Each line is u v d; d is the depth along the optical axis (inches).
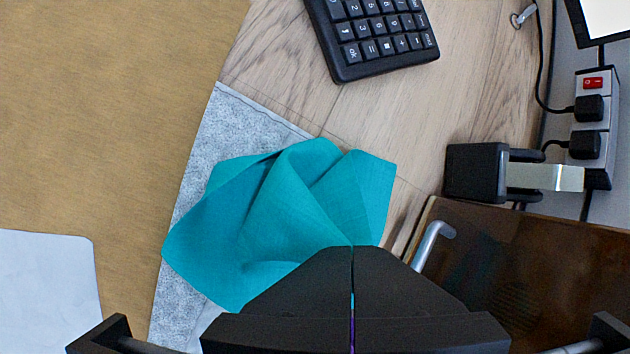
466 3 11.80
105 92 6.59
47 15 5.58
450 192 10.88
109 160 6.77
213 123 7.86
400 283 3.39
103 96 6.58
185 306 7.77
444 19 11.19
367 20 8.91
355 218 6.78
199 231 7.64
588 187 10.33
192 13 7.41
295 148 7.32
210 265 7.75
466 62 11.78
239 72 8.18
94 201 6.64
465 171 10.13
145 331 7.22
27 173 5.78
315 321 2.30
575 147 10.00
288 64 8.72
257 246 6.34
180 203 7.64
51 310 6.05
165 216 7.41
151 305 7.31
